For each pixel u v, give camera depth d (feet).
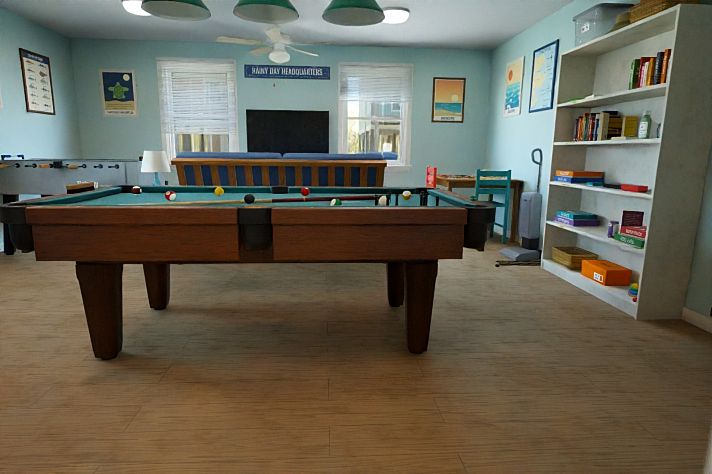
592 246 12.653
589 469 4.931
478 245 6.817
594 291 10.975
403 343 8.117
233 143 20.257
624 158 11.300
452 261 14.281
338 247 6.559
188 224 6.344
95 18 16.110
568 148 12.879
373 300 10.442
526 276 12.646
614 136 11.267
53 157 17.811
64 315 9.266
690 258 9.236
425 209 6.463
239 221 6.336
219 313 9.490
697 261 9.126
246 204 7.840
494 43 19.043
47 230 6.224
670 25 9.392
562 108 12.646
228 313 9.496
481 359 7.527
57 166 13.686
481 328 8.857
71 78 19.087
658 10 9.892
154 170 13.514
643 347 8.076
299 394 6.375
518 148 17.523
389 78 20.000
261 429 5.565
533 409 6.075
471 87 20.514
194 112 19.746
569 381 6.835
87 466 4.880
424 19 15.729
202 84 19.532
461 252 6.706
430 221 6.496
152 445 5.239
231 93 19.716
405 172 21.053
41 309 9.593
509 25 16.335
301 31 17.515
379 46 19.847
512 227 17.360
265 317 9.295
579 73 12.491
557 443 5.368
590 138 11.808
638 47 10.792
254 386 6.576
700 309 9.054
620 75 11.449
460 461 5.033
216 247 6.434
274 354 7.615
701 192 8.975
